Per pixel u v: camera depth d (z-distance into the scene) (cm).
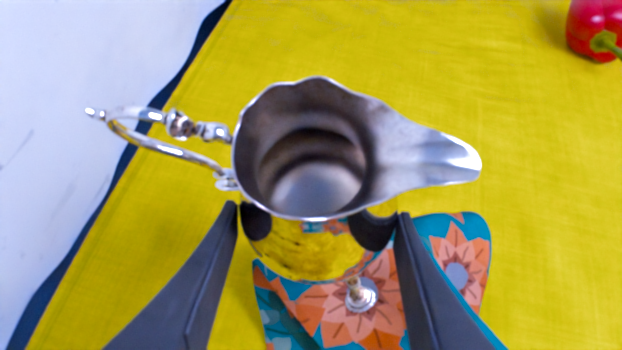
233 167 12.1
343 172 20.3
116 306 28.0
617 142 41.3
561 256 33.1
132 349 10.4
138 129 134.2
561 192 36.9
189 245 31.1
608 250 33.8
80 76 27.1
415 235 16.2
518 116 42.0
